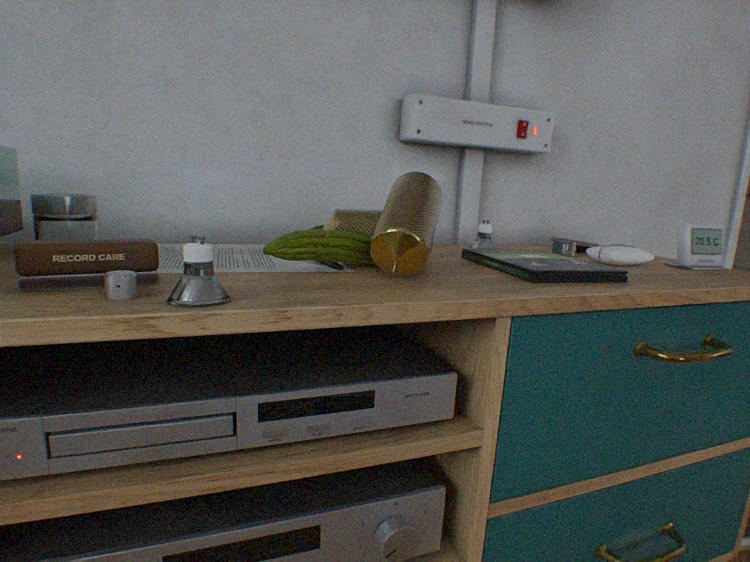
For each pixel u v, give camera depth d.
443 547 0.538
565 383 0.509
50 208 0.484
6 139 0.620
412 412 0.466
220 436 0.402
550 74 0.911
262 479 0.401
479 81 0.839
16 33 0.599
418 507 0.495
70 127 0.645
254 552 0.433
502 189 0.925
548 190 0.966
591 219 1.025
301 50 0.736
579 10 0.905
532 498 0.529
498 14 0.844
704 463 0.646
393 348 0.542
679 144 1.078
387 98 0.803
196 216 0.731
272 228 0.778
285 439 0.422
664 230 1.118
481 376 0.482
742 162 1.164
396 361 0.501
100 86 0.648
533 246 0.923
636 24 0.962
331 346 0.537
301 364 0.479
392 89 0.803
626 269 0.678
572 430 0.529
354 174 0.810
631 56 0.974
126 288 0.366
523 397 0.490
